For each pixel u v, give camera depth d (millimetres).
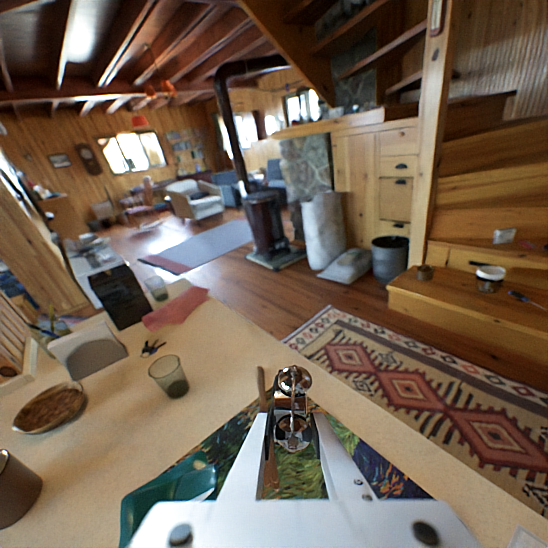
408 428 424
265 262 3033
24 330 858
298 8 2099
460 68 2368
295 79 4973
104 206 6660
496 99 2030
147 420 518
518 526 309
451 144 1743
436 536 64
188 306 871
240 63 2563
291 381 180
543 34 1948
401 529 68
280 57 2808
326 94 2799
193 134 7533
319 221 2489
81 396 553
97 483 431
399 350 1646
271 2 2174
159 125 6949
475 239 1852
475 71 2308
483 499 337
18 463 413
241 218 5113
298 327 2011
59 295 2753
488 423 1196
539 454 1067
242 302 2454
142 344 736
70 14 2109
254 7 2105
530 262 1591
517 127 1813
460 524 69
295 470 396
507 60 2146
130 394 584
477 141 1795
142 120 5492
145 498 371
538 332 1341
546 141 1986
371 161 2262
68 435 519
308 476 387
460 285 1773
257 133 6198
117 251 4585
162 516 74
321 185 2770
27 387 660
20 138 5500
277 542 65
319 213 2461
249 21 2832
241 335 700
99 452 477
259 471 124
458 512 330
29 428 514
